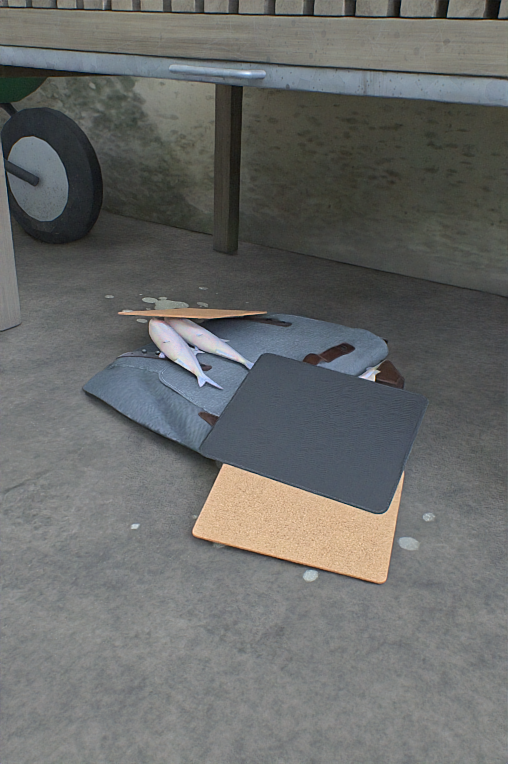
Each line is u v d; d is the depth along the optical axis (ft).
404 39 2.513
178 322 3.894
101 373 3.740
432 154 5.384
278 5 2.728
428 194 5.503
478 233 5.389
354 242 5.994
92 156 5.784
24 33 3.513
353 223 5.941
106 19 3.206
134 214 7.289
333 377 3.297
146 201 7.139
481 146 5.169
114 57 3.273
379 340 4.145
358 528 2.687
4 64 3.695
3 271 4.338
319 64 2.717
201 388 3.425
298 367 3.352
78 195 5.841
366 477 2.866
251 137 6.213
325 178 5.946
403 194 5.615
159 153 6.842
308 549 2.602
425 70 2.508
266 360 3.393
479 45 2.385
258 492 2.821
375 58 2.591
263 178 6.284
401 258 5.800
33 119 5.809
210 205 6.709
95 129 7.197
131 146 7.008
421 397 3.191
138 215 7.263
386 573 2.527
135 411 3.367
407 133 5.437
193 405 3.309
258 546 2.607
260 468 2.911
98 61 3.333
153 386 3.520
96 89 7.014
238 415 3.132
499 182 5.182
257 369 3.349
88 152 5.753
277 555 2.577
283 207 6.268
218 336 4.043
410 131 5.419
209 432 3.063
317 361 3.627
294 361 3.384
